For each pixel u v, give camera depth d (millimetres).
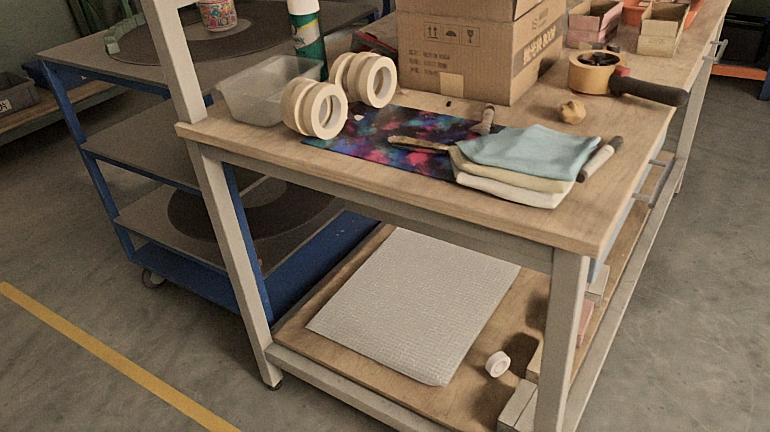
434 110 1018
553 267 746
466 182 786
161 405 1499
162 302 1835
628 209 994
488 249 932
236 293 1314
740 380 1425
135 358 1643
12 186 2563
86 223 2260
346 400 1296
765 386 1405
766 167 2216
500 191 760
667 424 1340
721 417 1345
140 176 2548
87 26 3407
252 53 1302
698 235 1906
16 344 1728
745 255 1806
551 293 772
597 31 1173
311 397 1483
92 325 1772
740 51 2723
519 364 1291
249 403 1482
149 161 1456
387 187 824
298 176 951
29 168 2698
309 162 895
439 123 965
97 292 1902
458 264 1567
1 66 3074
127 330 1741
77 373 1613
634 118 932
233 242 1218
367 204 890
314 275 1673
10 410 1523
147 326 1749
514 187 766
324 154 912
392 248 1649
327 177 887
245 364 1593
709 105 2695
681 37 1229
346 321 1419
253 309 1334
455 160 846
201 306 1805
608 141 876
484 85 1008
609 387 1438
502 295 1466
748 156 2293
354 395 1275
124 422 1463
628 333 1579
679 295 1684
